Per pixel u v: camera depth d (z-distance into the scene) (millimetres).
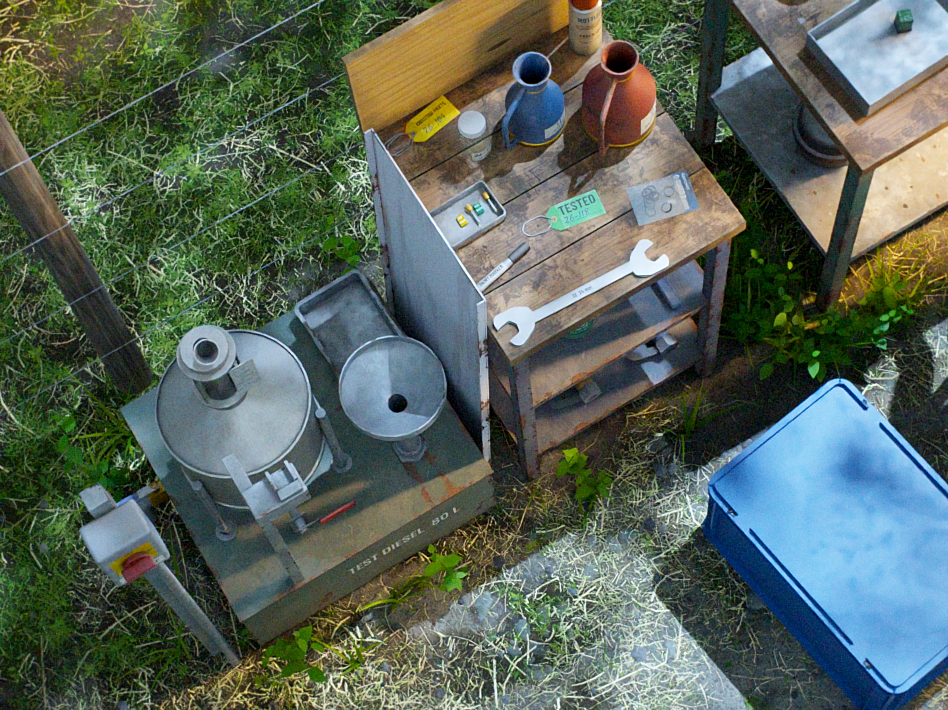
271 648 4247
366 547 4222
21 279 4830
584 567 4484
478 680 4407
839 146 3902
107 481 4519
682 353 4505
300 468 4003
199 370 3630
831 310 4497
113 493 4618
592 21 3872
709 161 4830
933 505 4158
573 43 3966
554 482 4561
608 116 3809
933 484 4174
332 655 4448
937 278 4683
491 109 3960
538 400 4146
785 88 4568
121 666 4469
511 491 4560
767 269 4549
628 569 4476
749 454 4216
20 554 4579
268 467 3865
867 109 3879
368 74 3748
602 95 3796
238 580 4213
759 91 4570
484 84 3982
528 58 3766
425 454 4288
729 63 4923
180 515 4273
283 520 4254
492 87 3978
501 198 3888
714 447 4567
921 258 4703
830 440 4223
